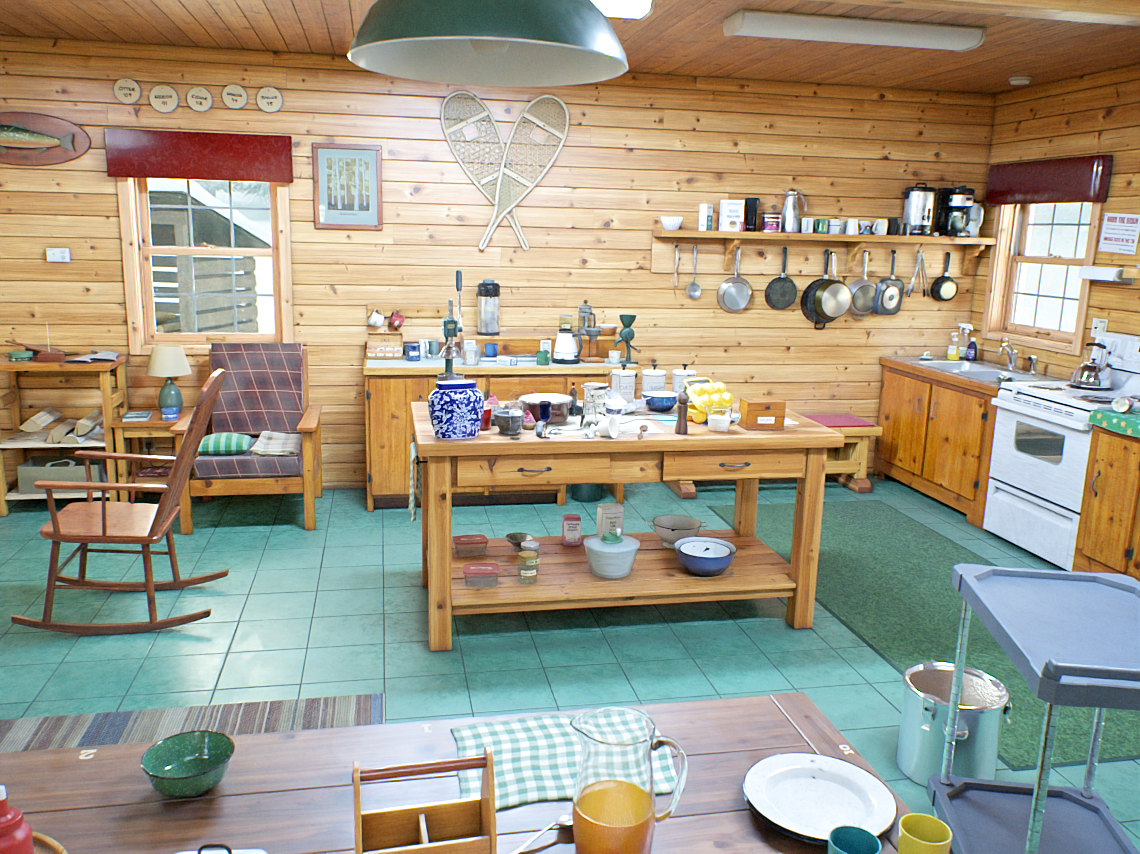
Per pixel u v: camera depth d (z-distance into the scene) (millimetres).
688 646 3968
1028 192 6045
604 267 6223
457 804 1427
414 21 1022
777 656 3896
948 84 6117
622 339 5874
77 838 1483
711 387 4117
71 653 3761
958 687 2631
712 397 4091
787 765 1691
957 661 2620
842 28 4321
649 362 6423
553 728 1841
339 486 6193
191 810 1560
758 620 4254
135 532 3935
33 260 5554
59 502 5739
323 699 3438
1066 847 2459
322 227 5806
